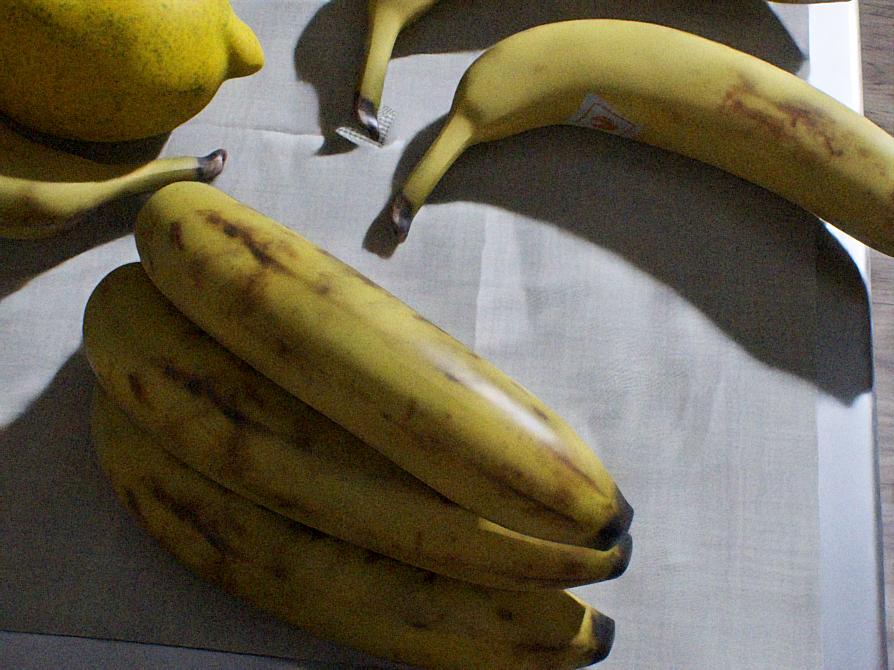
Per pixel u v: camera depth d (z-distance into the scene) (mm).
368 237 564
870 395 544
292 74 596
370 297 429
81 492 516
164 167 556
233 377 454
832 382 545
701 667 495
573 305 554
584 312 553
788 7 619
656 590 506
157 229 461
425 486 443
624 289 557
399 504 443
